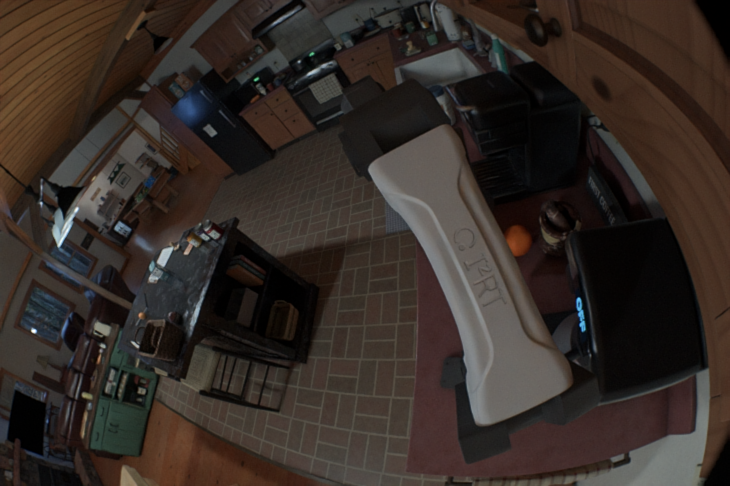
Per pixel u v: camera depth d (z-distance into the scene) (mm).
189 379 1376
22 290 3788
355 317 1761
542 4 116
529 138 452
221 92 3219
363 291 1840
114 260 6289
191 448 1831
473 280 128
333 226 2383
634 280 145
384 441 1200
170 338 1065
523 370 107
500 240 127
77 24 827
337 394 1515
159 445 2051
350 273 1991
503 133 460
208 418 1937
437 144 147
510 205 618
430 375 525
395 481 1028
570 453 254
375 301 1744
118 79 2614
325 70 2750
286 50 3070
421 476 981
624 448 171
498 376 113
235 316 1582
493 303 121
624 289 151
